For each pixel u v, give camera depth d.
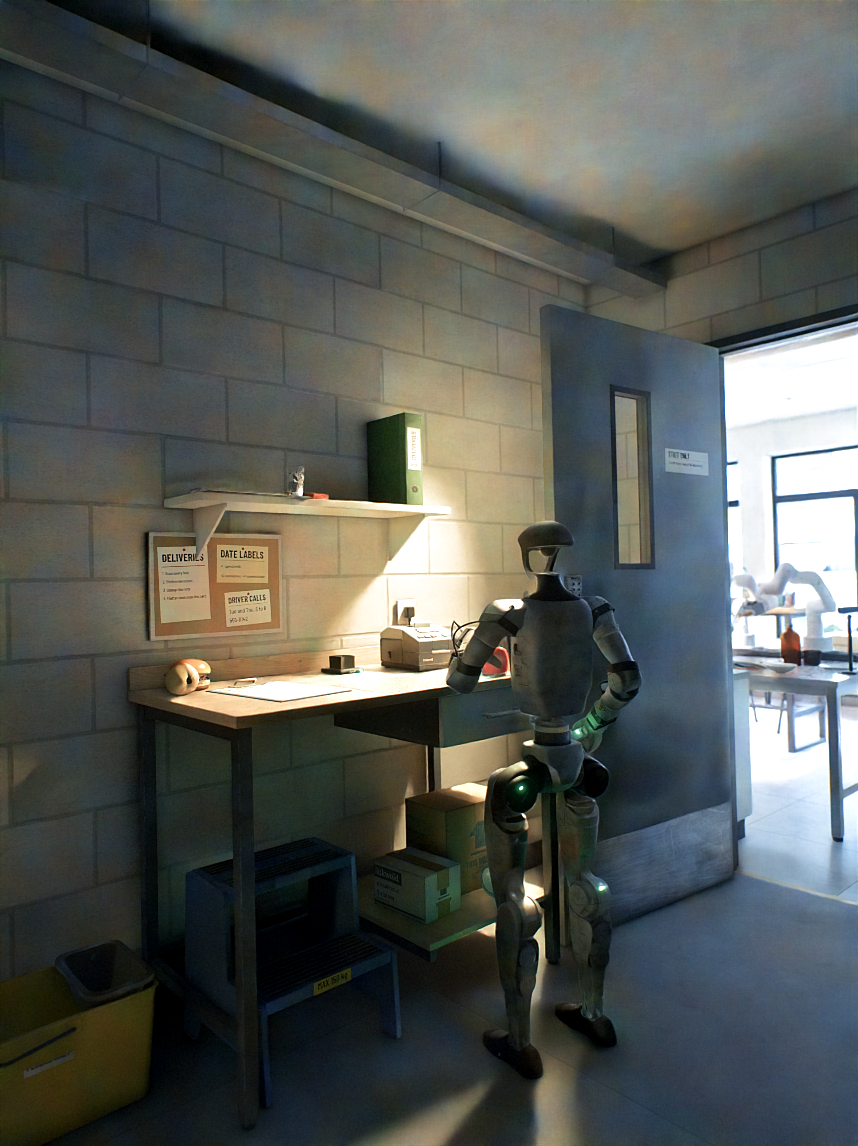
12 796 1.911
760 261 2.935
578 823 2.005
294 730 2.449
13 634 1.922
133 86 1.841
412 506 2.504
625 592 2.691
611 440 2.667
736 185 2.653
